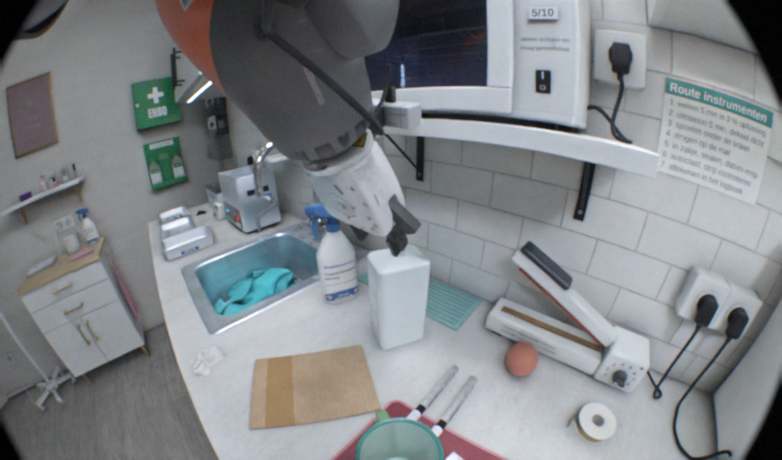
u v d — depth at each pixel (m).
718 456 0.139
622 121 0.307
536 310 0.532
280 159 0.873
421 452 0.271
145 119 1.195
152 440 0.889
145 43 1.056
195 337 0.501
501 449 0.304
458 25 0.411
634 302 0.371
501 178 0.499
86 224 1.073
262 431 0.335
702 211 0.247
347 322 0.568
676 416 0.249
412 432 0.266
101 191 1.171
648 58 0.235
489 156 0.500
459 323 0.551
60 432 0.672
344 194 0.267
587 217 0.403
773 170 0.129
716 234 0.234
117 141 1.166
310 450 0.315
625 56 0.225
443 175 0.590
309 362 0.463
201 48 0.117
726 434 0.149
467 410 0.371
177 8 0.095
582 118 0.270
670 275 0.311
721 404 0.198
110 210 1.249
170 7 0.095
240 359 0.462
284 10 0.103
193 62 0.136
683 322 0.301
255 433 0.330
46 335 0.785
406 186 0.675
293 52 0.116
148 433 0.916
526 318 0.482
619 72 0.243
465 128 0.277
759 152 0.143
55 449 0.568
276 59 0.128
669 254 0.306
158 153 1.399
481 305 0.605
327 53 0.136
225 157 1.683
